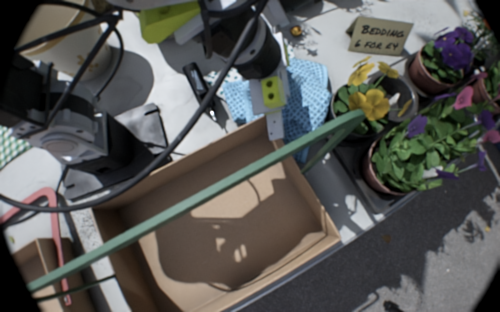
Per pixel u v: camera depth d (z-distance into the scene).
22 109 0.194
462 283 0.968
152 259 0.362
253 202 0.387
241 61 0.232
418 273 0.989
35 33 0.371
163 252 0.365
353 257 1.013
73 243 0.369
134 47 0.477
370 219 0.384
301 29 0.472
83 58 0.390
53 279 0.106
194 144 0.419
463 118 0.311
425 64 0.363
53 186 0.396
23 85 0.200
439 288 0.967
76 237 0.373
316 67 0.436
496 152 1.147
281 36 0.273
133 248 0.366
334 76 0.457
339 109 0.330
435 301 0.951
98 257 0.114
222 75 0.139
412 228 1.045
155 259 0.362
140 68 0.462
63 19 0.409
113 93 0.447
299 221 0.379
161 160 0.143
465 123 0.322
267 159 0.123
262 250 0.367
